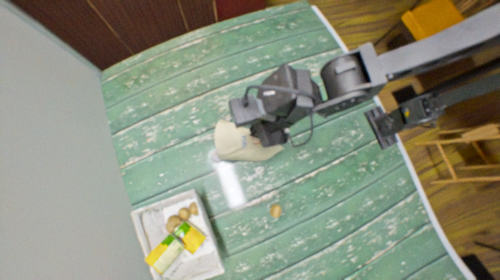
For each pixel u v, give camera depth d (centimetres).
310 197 53.5
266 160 55.2
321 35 63.8
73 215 30.6
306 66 61.0
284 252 50.6
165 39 120.2
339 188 54.0
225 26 63.6
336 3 166.0
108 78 59.5
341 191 53.9
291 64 61.0
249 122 21.3
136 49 117.6
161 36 116.2
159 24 106.0
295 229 51.8
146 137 55.8
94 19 85.1
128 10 88.4
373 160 55.7
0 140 24.2
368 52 16.5
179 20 109.2
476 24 13.0
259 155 48.0
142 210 41.5
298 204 53.1
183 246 42.2
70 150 36.0
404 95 147.2
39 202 25.4
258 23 64.1
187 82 59.2
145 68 60.1
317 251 50.7
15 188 23.3
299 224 52.1
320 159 55.5
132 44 111.9
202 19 115.4
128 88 58.7
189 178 53.9
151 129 56.3
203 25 121.0
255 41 62.5
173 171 54.2
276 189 53.7
